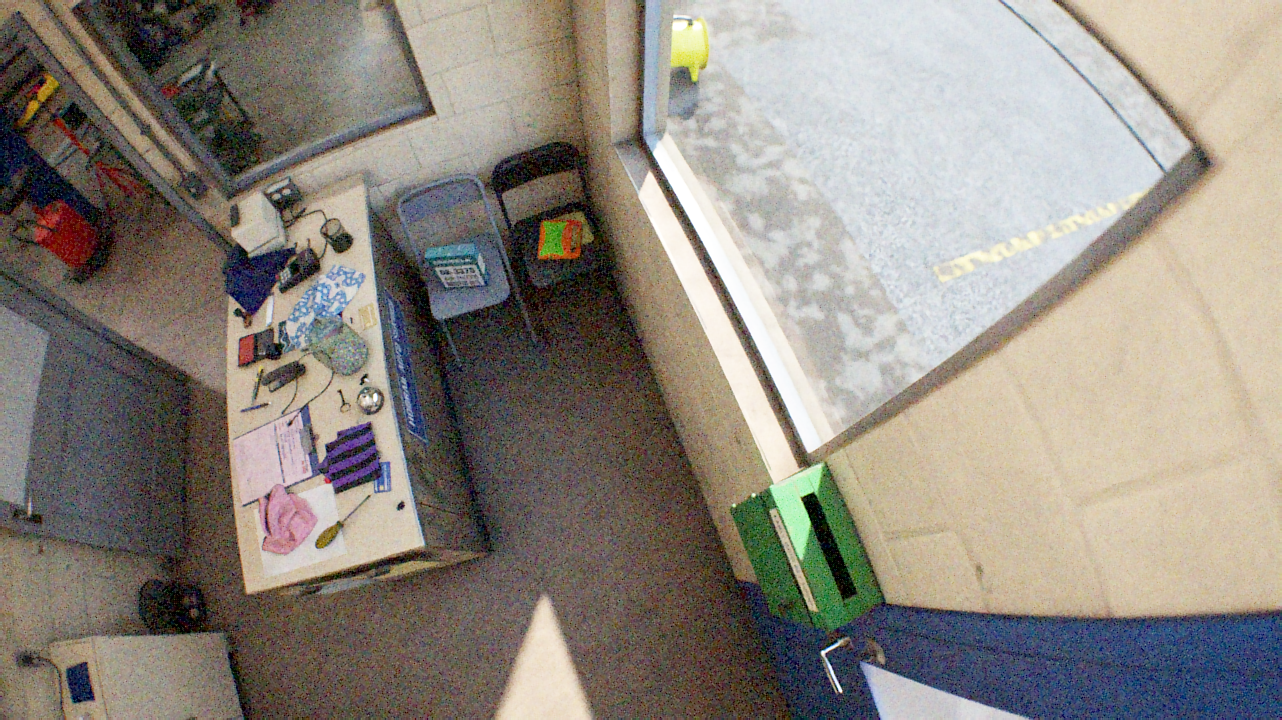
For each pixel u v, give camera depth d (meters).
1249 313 0.156
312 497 1.246
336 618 1.921
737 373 1.282
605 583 1.996
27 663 0.866
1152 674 0.241
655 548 2.049
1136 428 0.264
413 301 2.171
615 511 2.115
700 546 2.047
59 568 1.248
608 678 1.838
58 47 0.714
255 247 1.518
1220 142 0.145
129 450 1.806
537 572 2.017
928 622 0.607
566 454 2.216
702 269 1.405
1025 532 0.410
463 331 2.464
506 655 1.878
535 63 1.601
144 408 1.976
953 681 0.582
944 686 0.609
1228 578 0.177
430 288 2.039
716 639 1.891
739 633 1.896
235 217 1.424
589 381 2.348
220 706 1.535
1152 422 0.248
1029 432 0.384
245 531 1.203
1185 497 0.221
